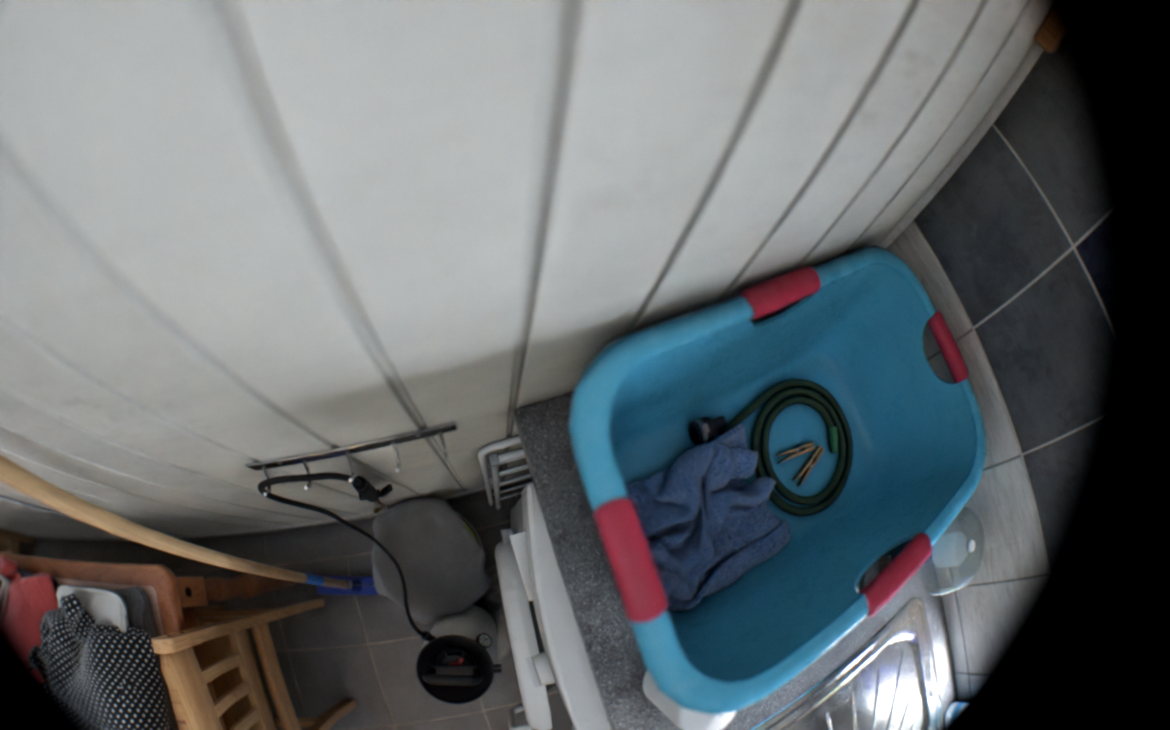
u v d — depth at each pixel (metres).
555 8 0.144
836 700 0.331
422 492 1.063
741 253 0.370
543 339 0.393
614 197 0.247
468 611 0.993
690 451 0.499
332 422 0.429
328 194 0.183
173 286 0.192
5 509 0.529
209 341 0.244
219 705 0.440
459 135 0.179
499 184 0.212
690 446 0.539
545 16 0.142
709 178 0.264
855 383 0.553
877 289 0.493
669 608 0.415
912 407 0.451
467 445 0.687
